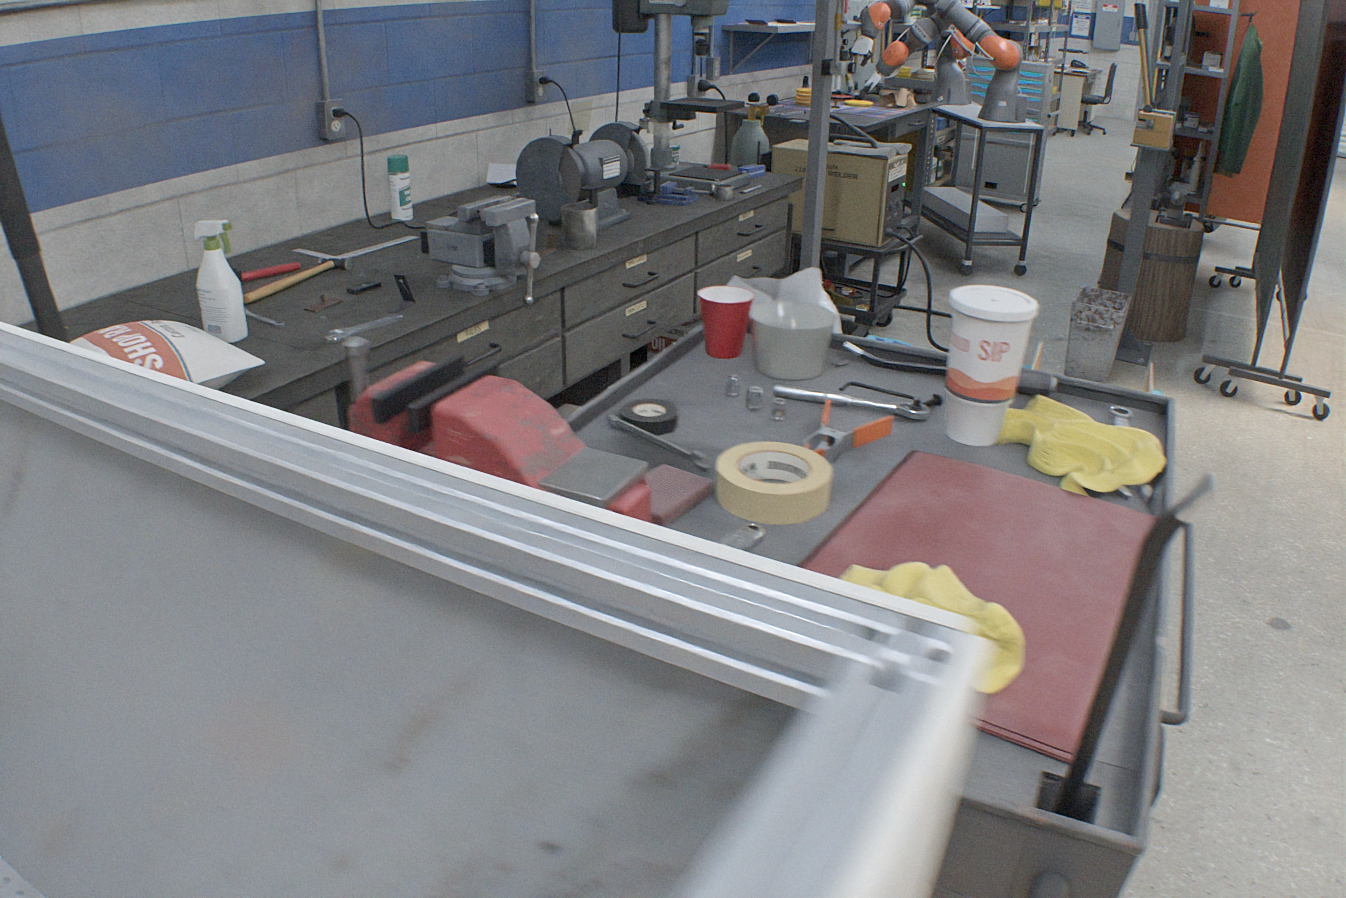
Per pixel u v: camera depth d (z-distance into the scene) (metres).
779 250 3.702
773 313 3.904
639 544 0.235
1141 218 4.042
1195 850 1.767
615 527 0.242
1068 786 0.648
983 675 0.771
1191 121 5.244
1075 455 1.107
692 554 0.231
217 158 2.526
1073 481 1.056
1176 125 5.167
